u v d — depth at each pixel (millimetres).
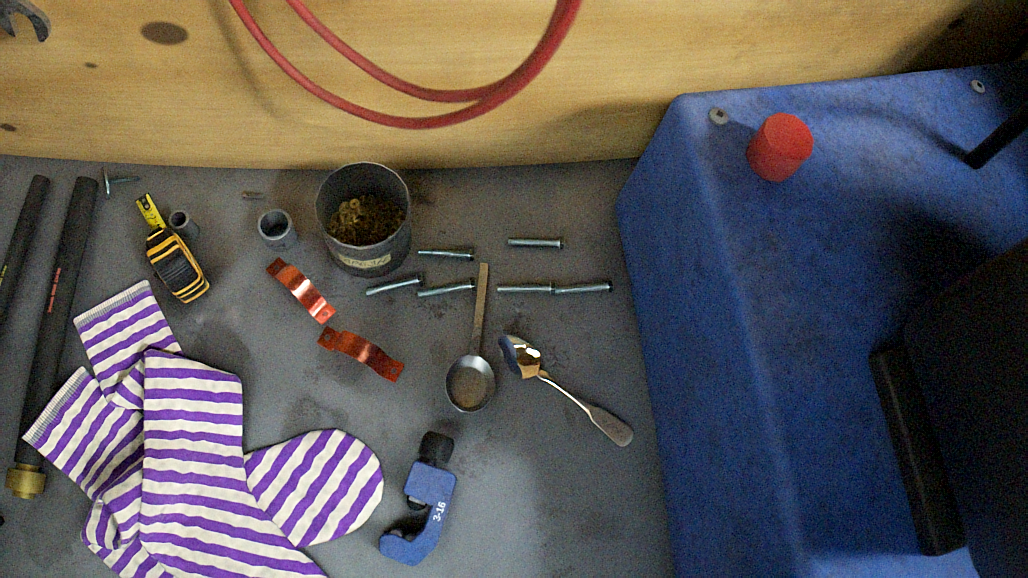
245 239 557
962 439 145
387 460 403
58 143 602
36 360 441
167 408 413
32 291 515
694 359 342
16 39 470
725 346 303
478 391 435
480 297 493
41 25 388
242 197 584
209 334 487
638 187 478
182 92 515
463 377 446
